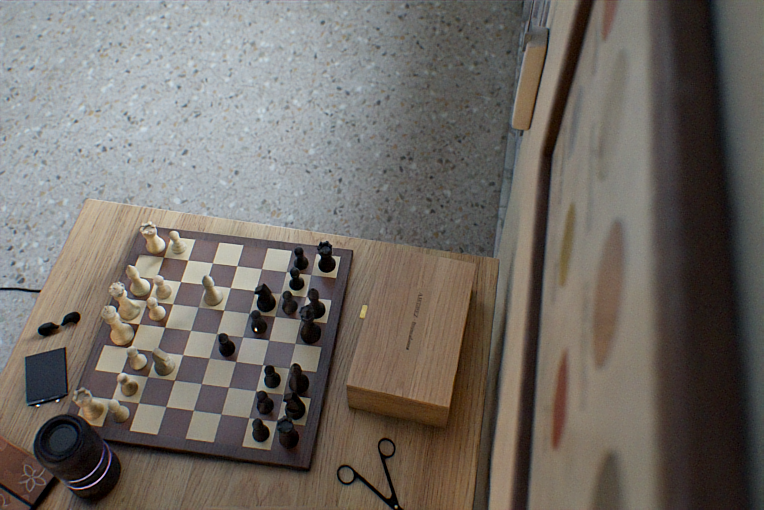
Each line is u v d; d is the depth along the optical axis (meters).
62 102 2.663
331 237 1.423
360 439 1.206
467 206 2.392
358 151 2.524
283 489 1.165
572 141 0.646
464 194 2.418
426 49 2.790
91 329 1.322
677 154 0.263
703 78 0.283
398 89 2.680
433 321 1.225
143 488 1.169
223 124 2.598
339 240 1.419
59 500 1.160
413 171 2.474
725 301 0.231
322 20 2.885
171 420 1.212
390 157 2.508
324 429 1.216
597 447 0.370
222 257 1.382
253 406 1.222
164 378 1.252
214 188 2.444
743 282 0.235
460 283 1.264
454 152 2.516
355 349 1.293
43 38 2.847
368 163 2.495
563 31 1.003
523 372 0.668
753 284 0.226
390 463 1.185
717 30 0.300
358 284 1.365
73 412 1.222
